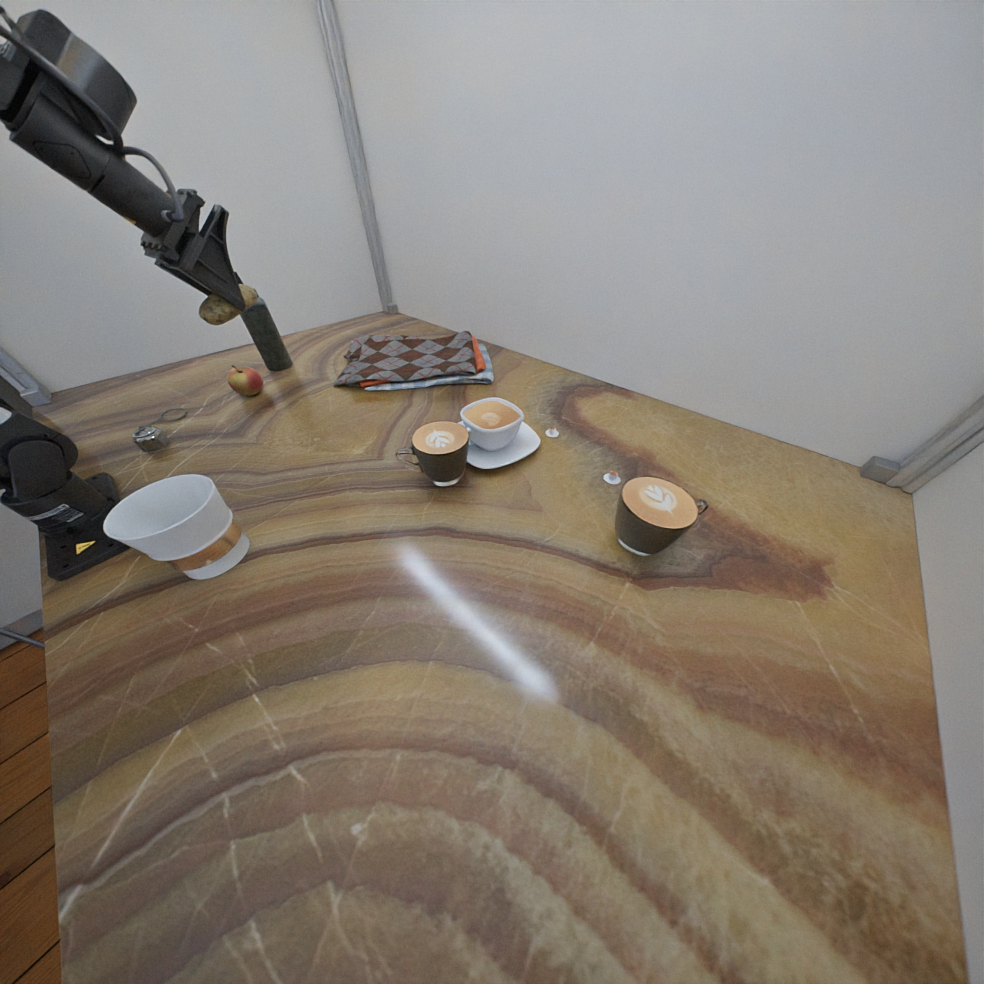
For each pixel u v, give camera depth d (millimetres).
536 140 575
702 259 506
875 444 481
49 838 736
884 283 401
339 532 408
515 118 579
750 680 287
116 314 695
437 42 601
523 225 669
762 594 348
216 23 618
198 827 220
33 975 608
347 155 859
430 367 700
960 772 233
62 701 273
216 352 848
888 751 251
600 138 514
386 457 521
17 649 1036
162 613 330
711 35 393
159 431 534
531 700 275
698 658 300
